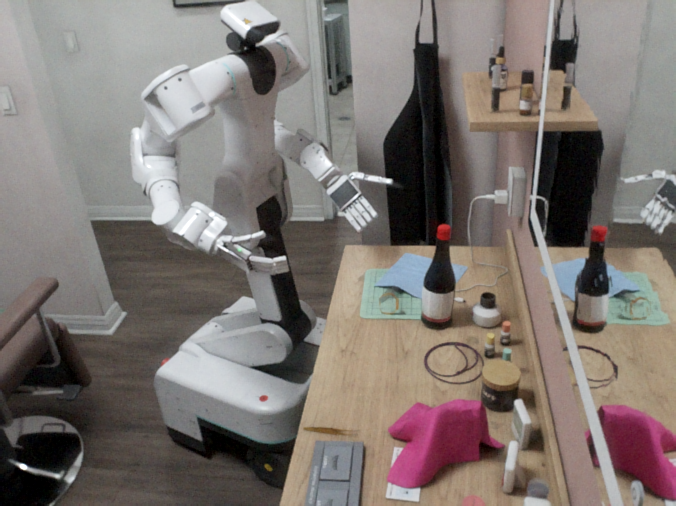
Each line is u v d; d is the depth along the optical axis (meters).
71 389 1.970
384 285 1.665
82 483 2.154
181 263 3.470
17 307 1.817
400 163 2.181
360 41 2.097
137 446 2.295
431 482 1.117
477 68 2.091
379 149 2.290
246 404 1.924
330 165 1.748
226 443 2.283
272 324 1.965
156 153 1.662
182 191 3.875
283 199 1.881
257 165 1.703
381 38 2.082
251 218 1.727
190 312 3.043
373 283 1.702
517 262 1.640
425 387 1.336
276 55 1.637
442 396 1.308
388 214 2.259
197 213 1.473
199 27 3.330
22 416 2.468
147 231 3.847
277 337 1.930
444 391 1.321
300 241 3.603
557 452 1.081
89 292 2.838
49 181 2.555
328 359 1.439
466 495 1.087
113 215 4.022
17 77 2.330
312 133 3.561
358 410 1.289
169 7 3.294
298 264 3.377
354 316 1.579
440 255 1.424
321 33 3.304
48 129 2.448
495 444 1.176
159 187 1.573
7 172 2.560
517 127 1.223
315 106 3.458
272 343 1.955
